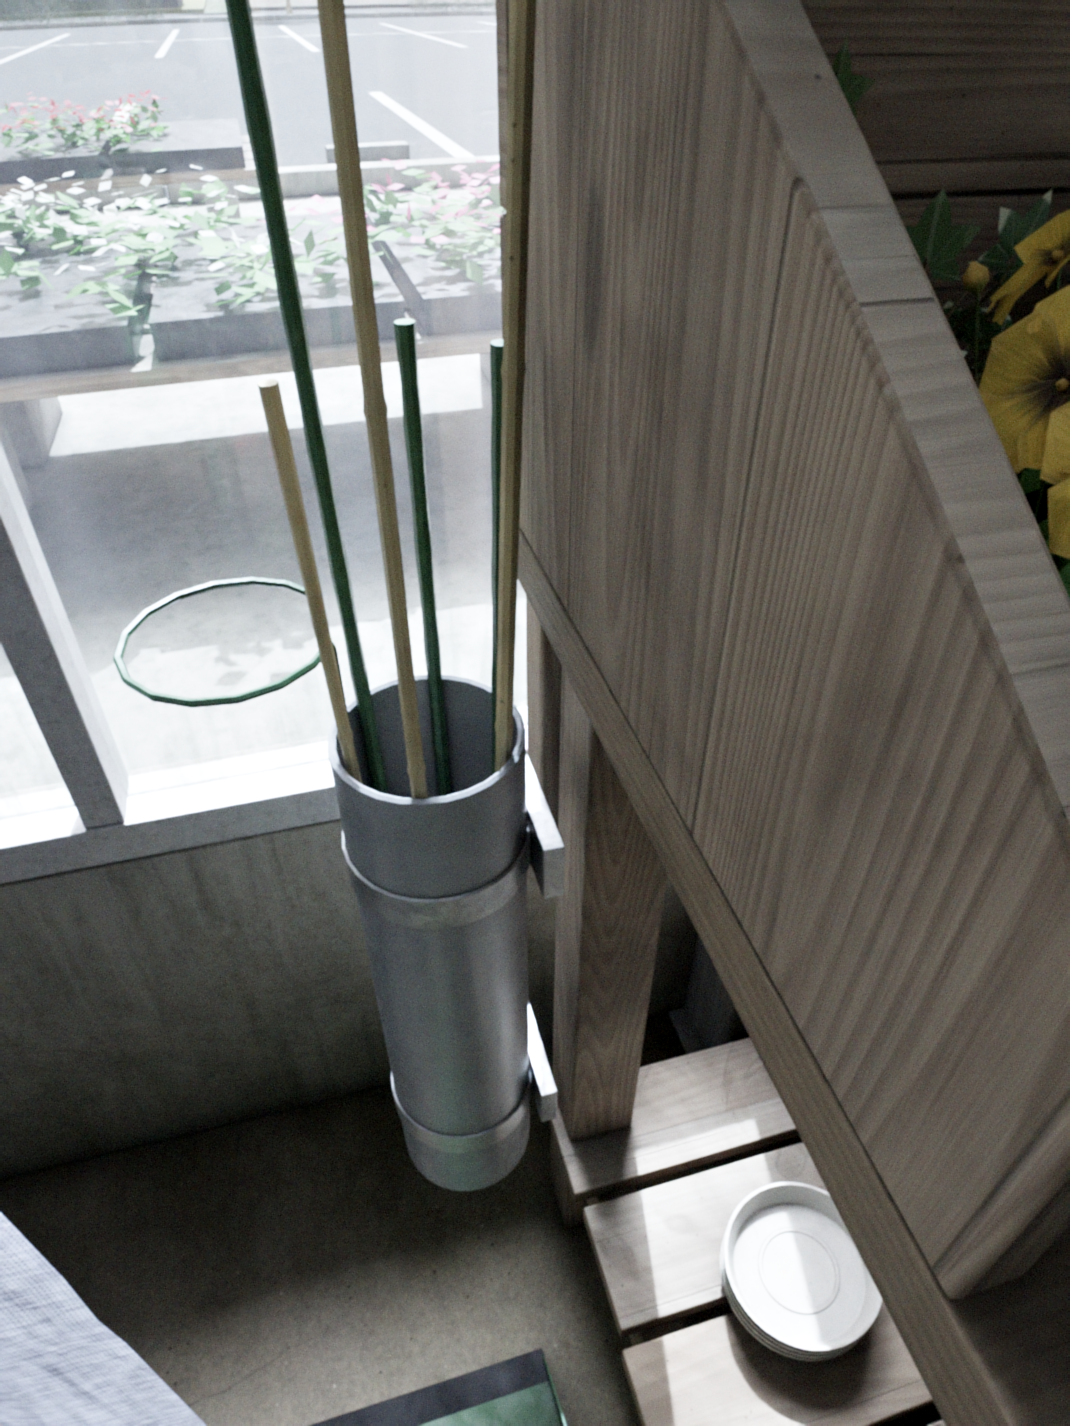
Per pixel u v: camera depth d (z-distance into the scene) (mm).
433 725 507
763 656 225
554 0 281
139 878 764
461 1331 876
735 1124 833
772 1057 263
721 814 269
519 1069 625
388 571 343
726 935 281
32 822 729
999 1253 175
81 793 700
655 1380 679
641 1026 724
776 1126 831
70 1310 372
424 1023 544
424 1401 830
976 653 150
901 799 179
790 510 200
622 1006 696
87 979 823
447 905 468
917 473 157
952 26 373
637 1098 853
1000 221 298
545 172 320
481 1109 616
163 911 795
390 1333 874
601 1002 685
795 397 190
